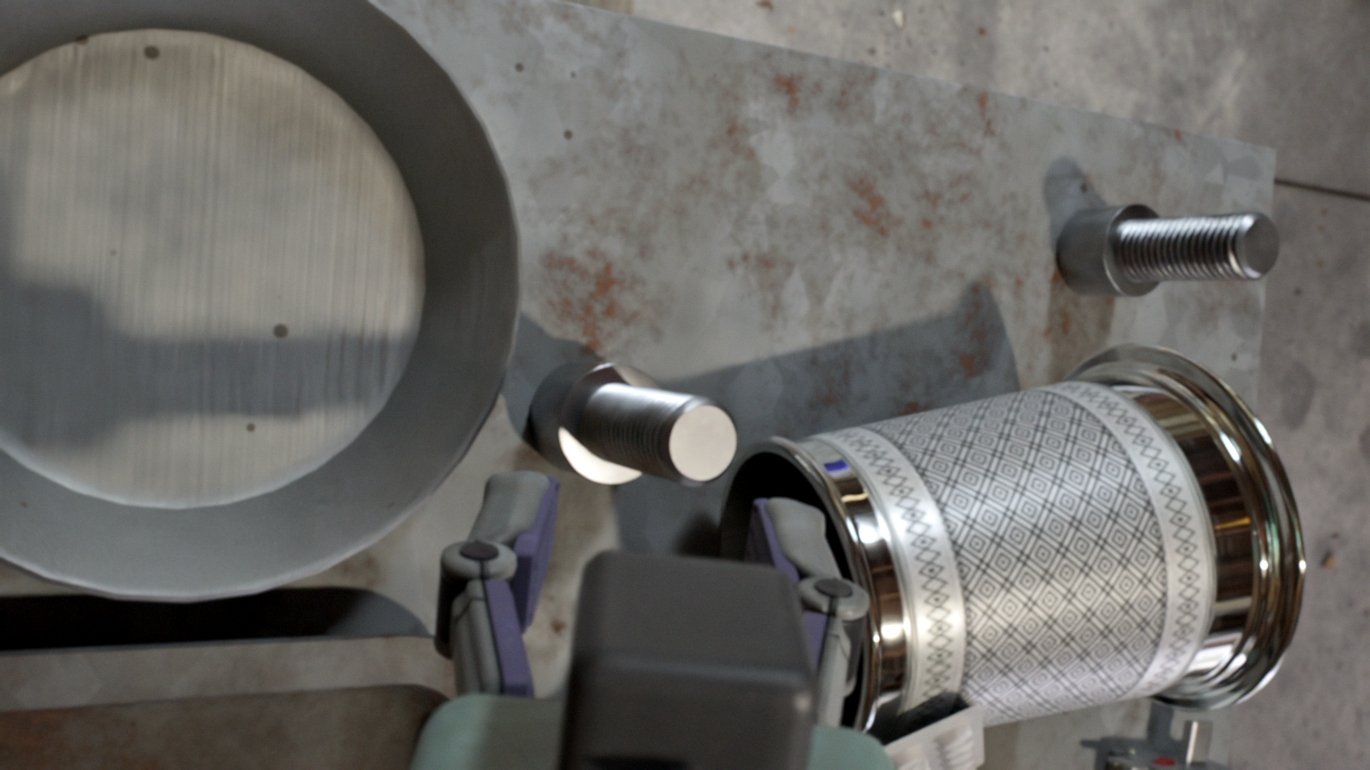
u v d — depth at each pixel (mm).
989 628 285
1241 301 451
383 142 289
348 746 295
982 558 285
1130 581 298
